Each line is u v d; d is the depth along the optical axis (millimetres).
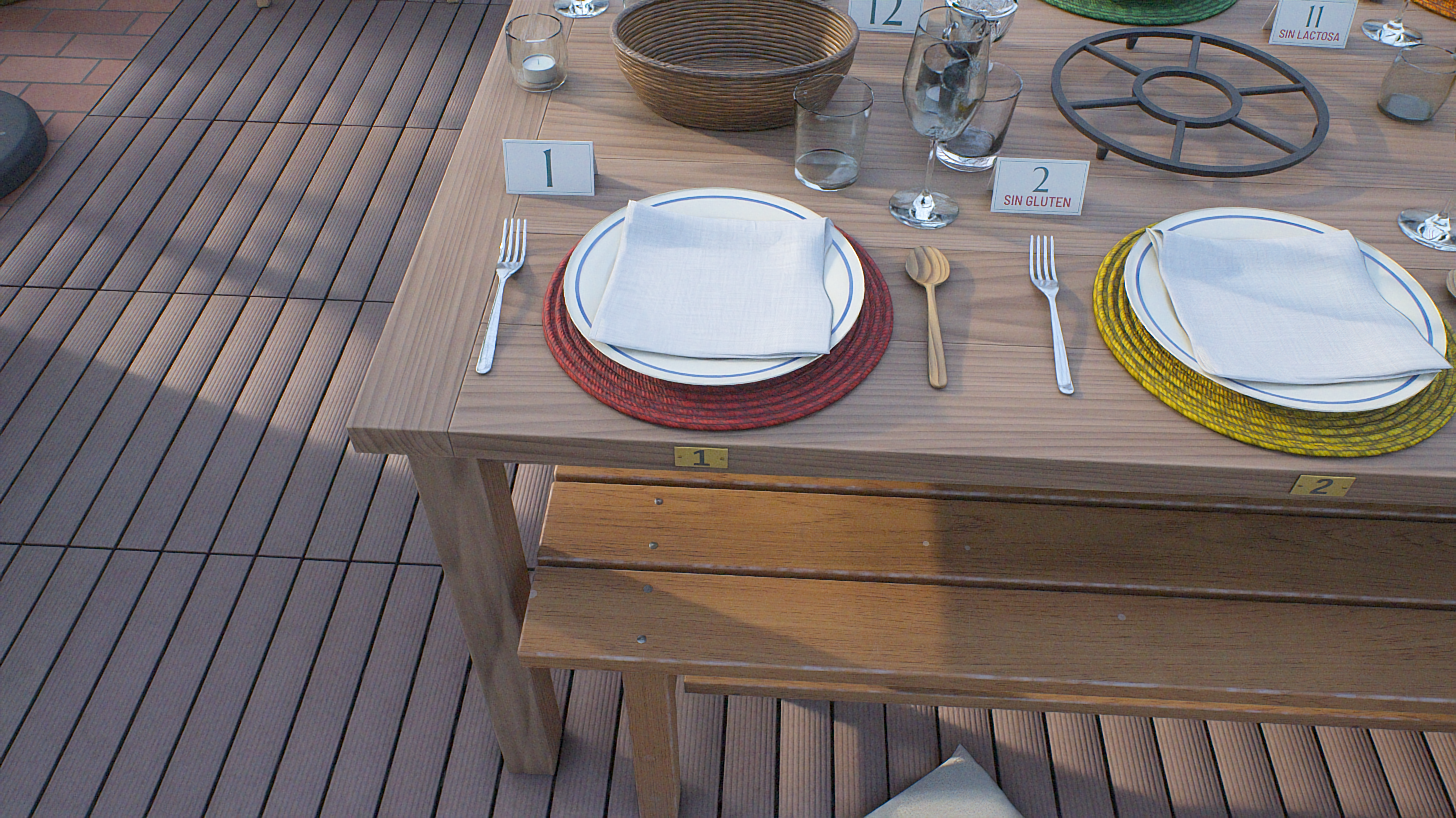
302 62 2730
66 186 2369
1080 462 885
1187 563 1178
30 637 1613
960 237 1078
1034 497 1240
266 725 1522
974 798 1422
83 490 1801
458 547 1096
